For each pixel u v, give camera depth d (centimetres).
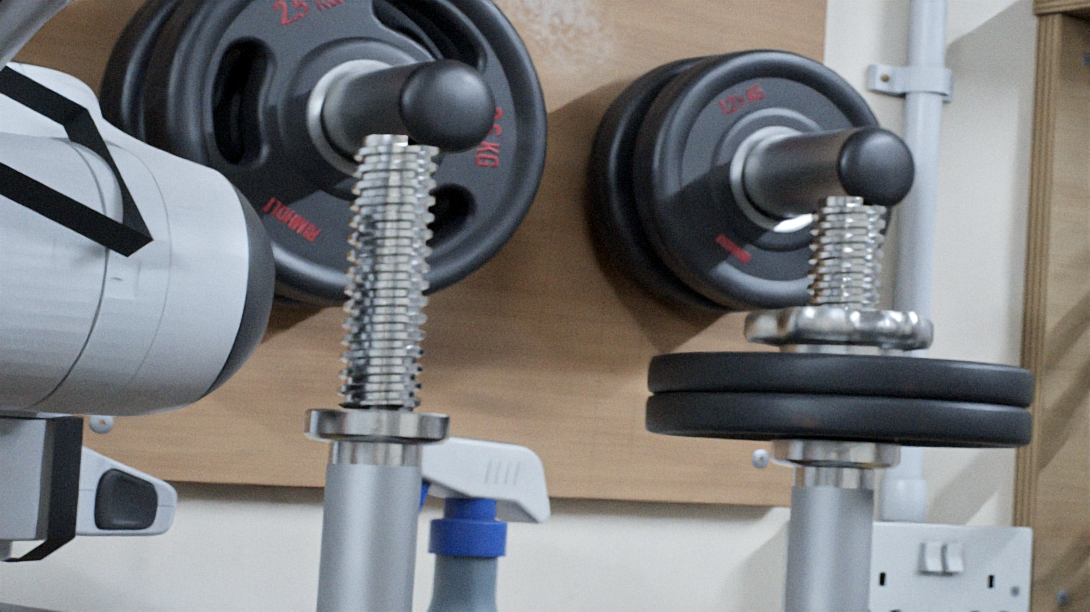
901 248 157.1
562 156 141.8
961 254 161.8
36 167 77.8
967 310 161.9
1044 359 163.1
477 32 129.5
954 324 161.2
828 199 99.0
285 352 131.4
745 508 151.0
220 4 120.7
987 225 163.2
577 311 142.1
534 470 124.3
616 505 145.6
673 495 145.6
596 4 143.5
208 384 81.3
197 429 128.4
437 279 127.3
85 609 126.6
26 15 69.0
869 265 98.5
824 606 97.0
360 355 86.2
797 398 92.9
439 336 136.8
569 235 142.0
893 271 158.4
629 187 139.9
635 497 144.0
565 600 143.3
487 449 122.1
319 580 86.3
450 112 120.3
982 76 163.3
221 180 82.0
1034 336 163.7
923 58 157.6
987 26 163.7
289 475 131.3
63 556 126.0
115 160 80.1
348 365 86.8
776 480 150.0
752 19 150.0
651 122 137.9
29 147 78.8
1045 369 163.1
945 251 161.0
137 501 92.5
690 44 147.3
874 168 135.7
